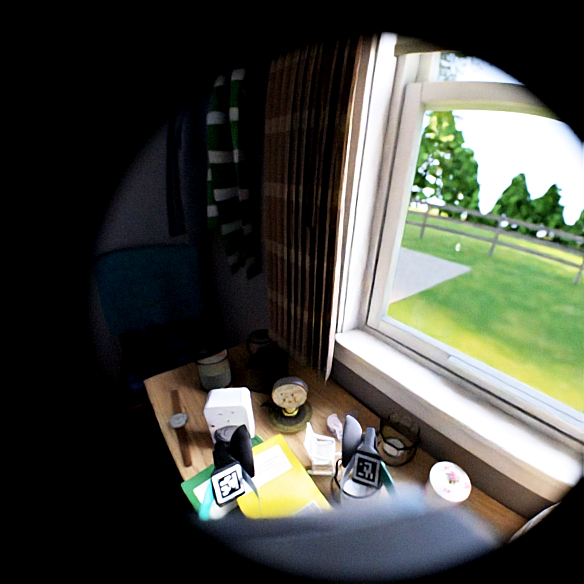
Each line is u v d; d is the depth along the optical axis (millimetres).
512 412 420
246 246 702
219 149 583
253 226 725
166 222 996
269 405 525
